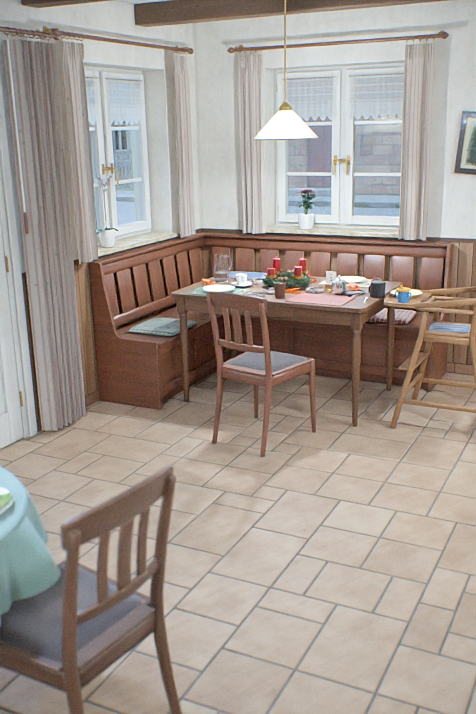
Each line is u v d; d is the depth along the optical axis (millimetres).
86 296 5154
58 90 4492
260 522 3699
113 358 5247
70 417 4914
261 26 5770
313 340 5732
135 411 5178
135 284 5559
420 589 3143
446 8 5197
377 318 5463
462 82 5271
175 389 5460
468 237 5514
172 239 6038
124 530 2013
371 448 4505
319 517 3733
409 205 5546
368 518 3712
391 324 5308
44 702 2575
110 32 5103
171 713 2359
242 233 6265
